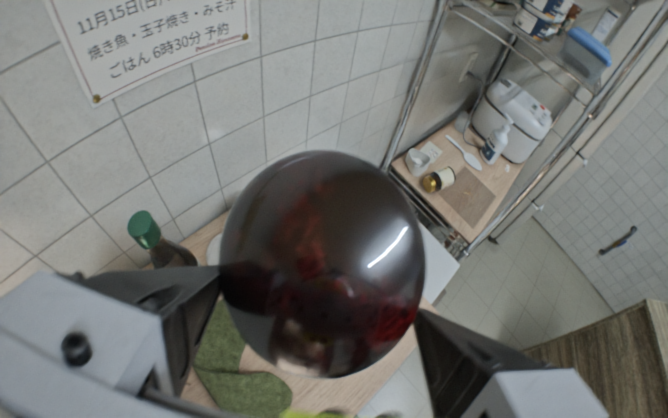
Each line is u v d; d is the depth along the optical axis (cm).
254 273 9.7
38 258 24.7
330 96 50.6
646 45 24.6
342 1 36.0
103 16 17.0
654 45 57.7
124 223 34.0
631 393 53.1
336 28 39.3
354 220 9.8
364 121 66.3
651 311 54.1
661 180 104.9
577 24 78.0
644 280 132.1
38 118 17.5
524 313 150.8
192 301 7.7
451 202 88.9
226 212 49.5
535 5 38.2
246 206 10.2
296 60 38.7
